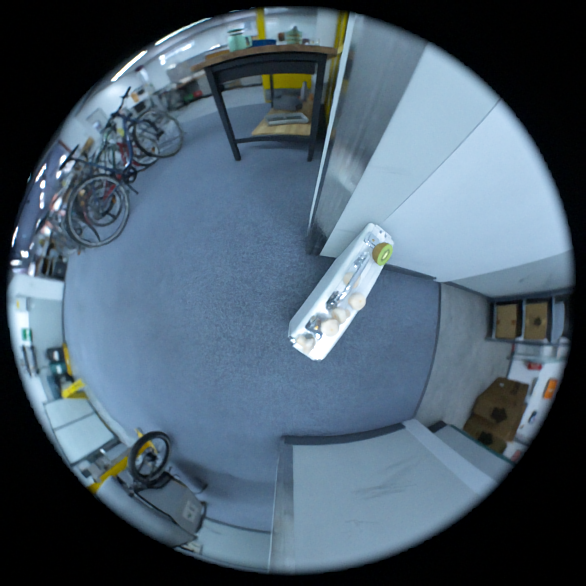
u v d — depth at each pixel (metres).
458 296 0.683
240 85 1.386
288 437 0.568
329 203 0.316
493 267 0.249
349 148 0.153
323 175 0.252
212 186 0.764
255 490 0.466
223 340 0.652
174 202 0.756
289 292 0.681
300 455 0.438
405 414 0.584
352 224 0.391
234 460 0.536
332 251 0.628
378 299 0.679
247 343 0.652
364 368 0.637
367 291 0.308
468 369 0.599
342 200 0.294
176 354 0.636
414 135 0.084
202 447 0.542
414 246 0.405
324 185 0.257
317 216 0.382
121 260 0.706
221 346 0.648
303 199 0.743
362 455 0.392
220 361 0.639
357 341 0.655
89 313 0.637
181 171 0.804
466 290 0.675
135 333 0.641
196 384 0.617
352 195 0.272
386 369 0.634
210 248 0.707
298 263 0.697
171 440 0.528
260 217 0.727
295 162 0.788
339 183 0.242
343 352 0.649
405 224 0.311
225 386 0.622
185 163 0.820
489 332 0.633
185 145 0.878
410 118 0.061
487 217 0.115
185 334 0.652
